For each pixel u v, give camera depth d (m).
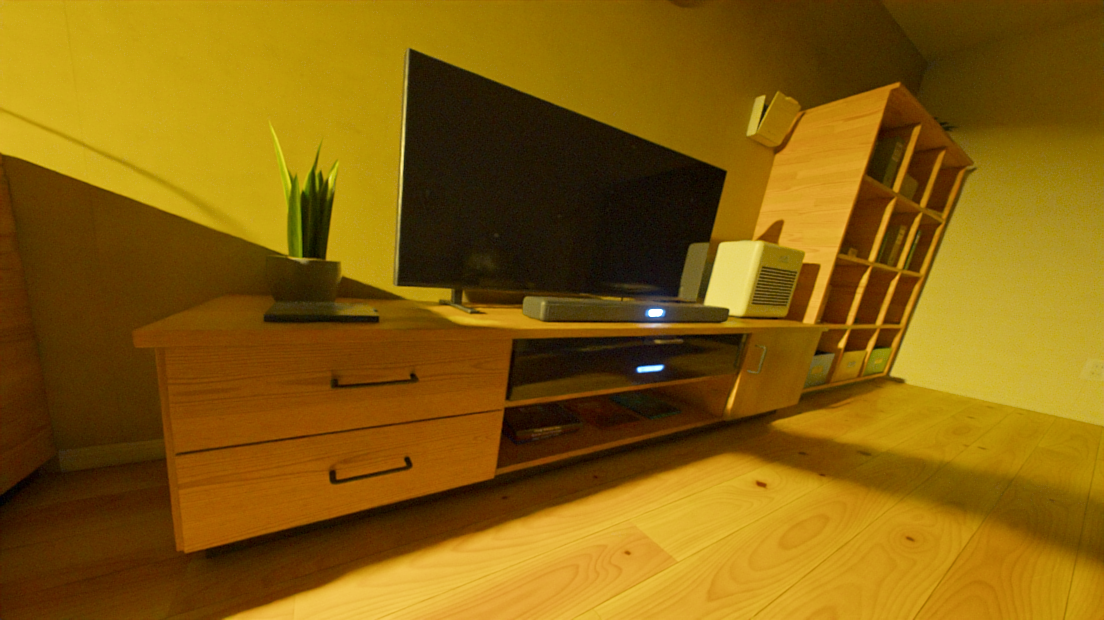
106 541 0.512
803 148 1.387
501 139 0.737
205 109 0.626
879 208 1.468
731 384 1.033
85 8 0.536
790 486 0.814
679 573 0.540
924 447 1.106
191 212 0.651
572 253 0.902
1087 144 1.530
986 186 1.761
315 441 0.481
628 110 1.061
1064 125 1.577
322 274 0.645
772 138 1.373
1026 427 1.389
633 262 1.016
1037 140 1.636
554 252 0.875
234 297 0.663
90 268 0.608
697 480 0.807
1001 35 1.696
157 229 0.635
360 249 0.805
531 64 0.885
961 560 0.619
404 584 0.483
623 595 0.494
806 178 1.378
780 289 1.211
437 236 0.725
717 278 1.205
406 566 0.512
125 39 0.562
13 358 0.552
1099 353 1.504
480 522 0.614
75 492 0.605
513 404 0.660
